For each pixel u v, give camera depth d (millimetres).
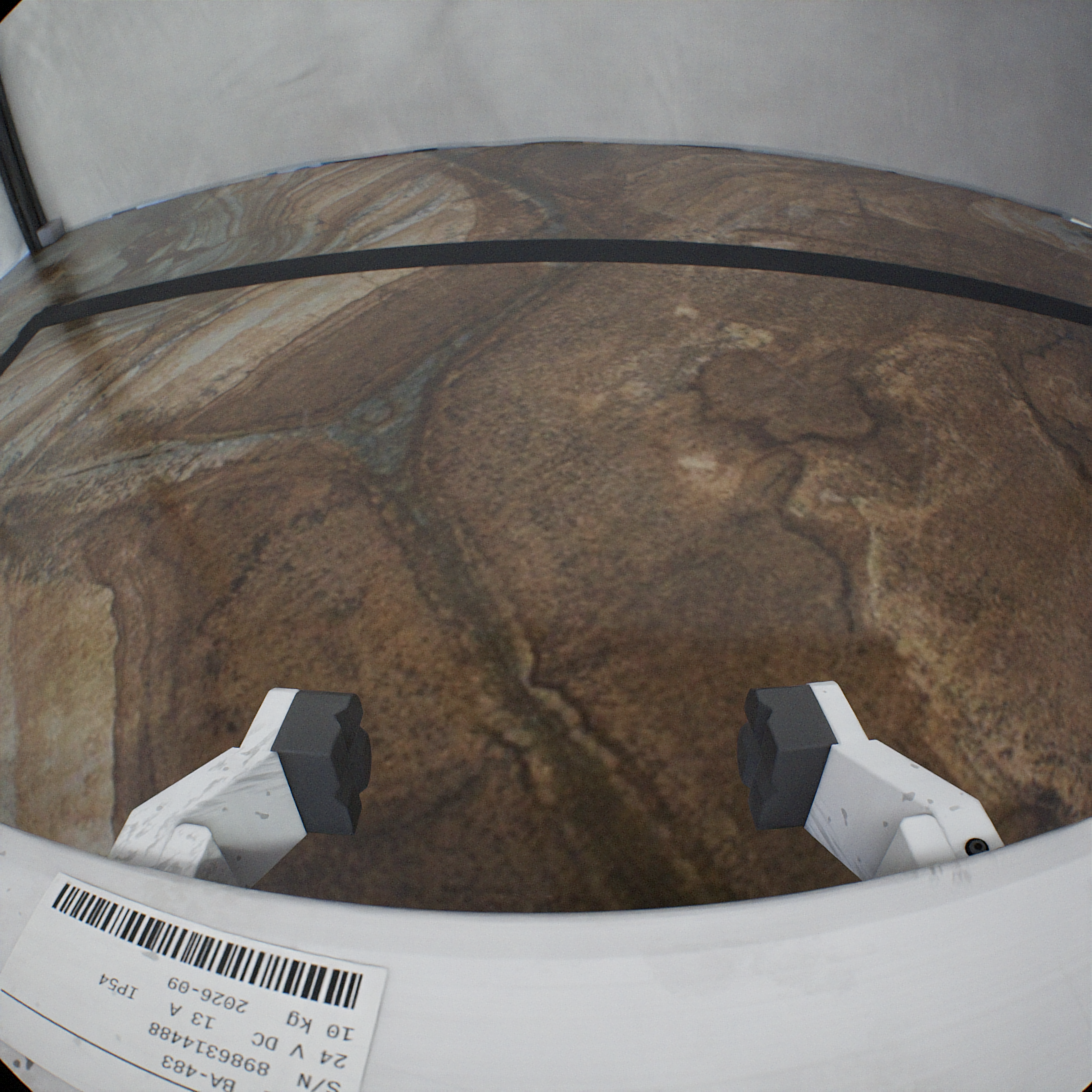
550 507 281
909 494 276
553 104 554
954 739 204
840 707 96
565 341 355
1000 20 379
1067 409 313
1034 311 382
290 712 96
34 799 198
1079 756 190
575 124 568
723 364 337
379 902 184
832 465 289
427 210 485
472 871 190
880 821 81
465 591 257
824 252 420
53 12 395
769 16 449
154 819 71
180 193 623
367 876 189
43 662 240
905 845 69
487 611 251
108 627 252
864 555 257
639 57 500
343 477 299
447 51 509
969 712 210
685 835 194
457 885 188
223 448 319
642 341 352
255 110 551
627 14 465
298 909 55
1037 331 365
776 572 255
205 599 260
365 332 375
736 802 200
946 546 257
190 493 300
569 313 373
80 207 618
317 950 50
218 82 517
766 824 96
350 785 97
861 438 300
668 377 331
